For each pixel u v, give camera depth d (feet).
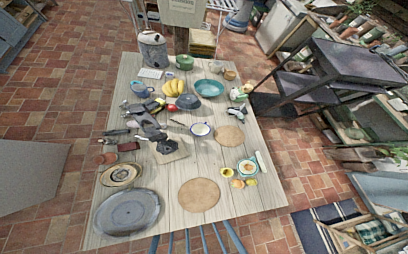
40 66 4.810
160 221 1.572
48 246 2.805
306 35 7.056
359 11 4.886
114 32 6.528
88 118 4.260
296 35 7.002
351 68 2.588
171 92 2.331
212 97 2.684
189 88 2.676
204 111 2.476
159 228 1.539
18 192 2.500
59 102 4.320
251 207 1.846
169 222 1.604
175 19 2.694
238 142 2.260
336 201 4.605
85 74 5.031
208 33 5.924
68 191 3.298
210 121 2.396
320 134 6.009
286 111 5.423
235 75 2.876
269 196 1.967
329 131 5.850
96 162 1.558
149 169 1.817
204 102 2.580
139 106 1.347
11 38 4.546
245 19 8.347
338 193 4.772
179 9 2.508
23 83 4.383
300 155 5.232
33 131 3.768
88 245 1.362
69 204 3.187
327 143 5.830
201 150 2.098
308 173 4.915
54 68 4.891
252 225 3.746
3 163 2.322
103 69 5.313
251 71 7.261
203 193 1.775
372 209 4.600
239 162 1.975
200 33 5.747
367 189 4.630
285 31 6.697
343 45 3.093
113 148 1.853
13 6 5.218
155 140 1.557
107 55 5.723
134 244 3.081
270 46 7.688
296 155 5.194
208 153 2.097
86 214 3.165
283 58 7.299
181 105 2.087
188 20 2.737
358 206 4.668
